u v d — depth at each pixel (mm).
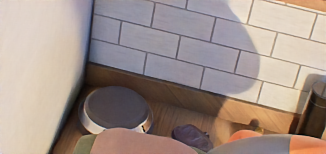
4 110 1393
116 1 1921
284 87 1970
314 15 1823
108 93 1980
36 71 1554
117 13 1943
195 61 1981
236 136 1441
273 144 1041
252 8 1849
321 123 1886
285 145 1038
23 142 1595
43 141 1783
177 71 2013
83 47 1976
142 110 1948
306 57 1900
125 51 2011
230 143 1069
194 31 1925
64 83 1854
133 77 2045
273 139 1053
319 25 1837
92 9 1967
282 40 1885
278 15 1845
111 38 1994
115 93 1984
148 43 1978
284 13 1838
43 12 1493
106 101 1956
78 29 1858
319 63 1903
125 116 1923
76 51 1900
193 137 1965
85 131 1923
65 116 1968
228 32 1905
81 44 1940
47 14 1527
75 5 1759
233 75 1982
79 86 2055
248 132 1446
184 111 2067
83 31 1924
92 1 1942
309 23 1840
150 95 2070
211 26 1905
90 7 1936
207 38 1930
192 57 1975
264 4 1835
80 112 1947
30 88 1540
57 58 1712
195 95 2036
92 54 2040
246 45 1917
